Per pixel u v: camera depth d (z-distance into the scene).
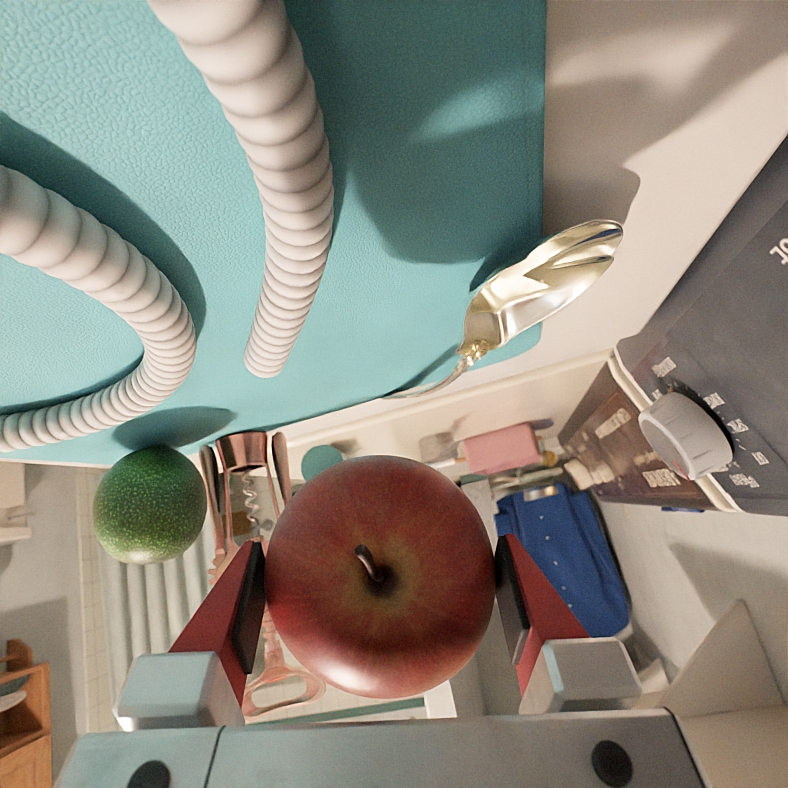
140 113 0.094
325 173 0.102
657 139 0.143
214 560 0.332
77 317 0.158
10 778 1.585
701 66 0.120
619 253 0.213
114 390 0.204
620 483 0.769
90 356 0.186
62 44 0.079
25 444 0.217
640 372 0.415
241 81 0.075
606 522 2.222
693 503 0.501
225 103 0.080
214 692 0.095
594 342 0.344
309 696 0.314
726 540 0.908
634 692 0.093
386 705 2.556
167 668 0.095
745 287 0.232
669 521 1.237
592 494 2.405
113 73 0.086
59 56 0.081
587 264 0.188
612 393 0.527
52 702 1.975
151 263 0.130
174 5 0.063
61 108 0.090
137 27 0.079
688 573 1.202
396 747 0.077
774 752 0.733
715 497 0.440
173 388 0.191
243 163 0.112
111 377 0.208
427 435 0.705
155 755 0.076
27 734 1.725
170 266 0.143
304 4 0.082
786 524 0.682
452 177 0.133
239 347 0.209
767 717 0.829
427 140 0.118
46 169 0.102
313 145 0.092
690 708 0.891
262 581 0.131
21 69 0.082
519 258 0.162
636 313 0.301
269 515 2.956
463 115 0.113
